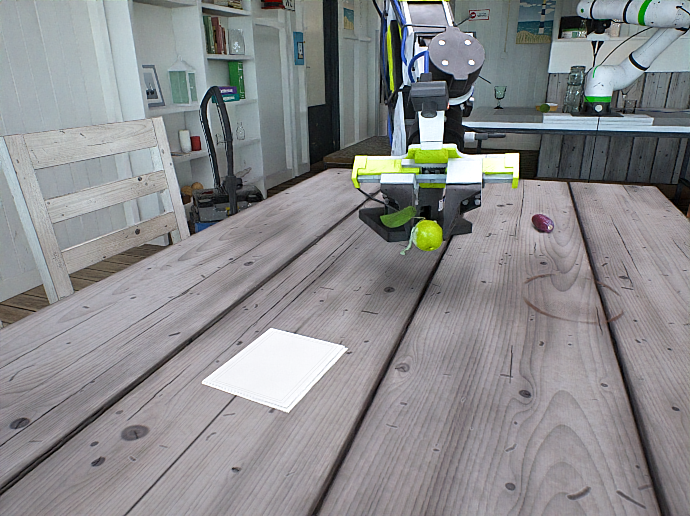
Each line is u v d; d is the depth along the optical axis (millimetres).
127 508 288
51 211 995
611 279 588
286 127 4687
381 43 805
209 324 496
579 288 567
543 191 1014
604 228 774
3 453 328
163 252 692
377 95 6817
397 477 307
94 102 2655
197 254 683
